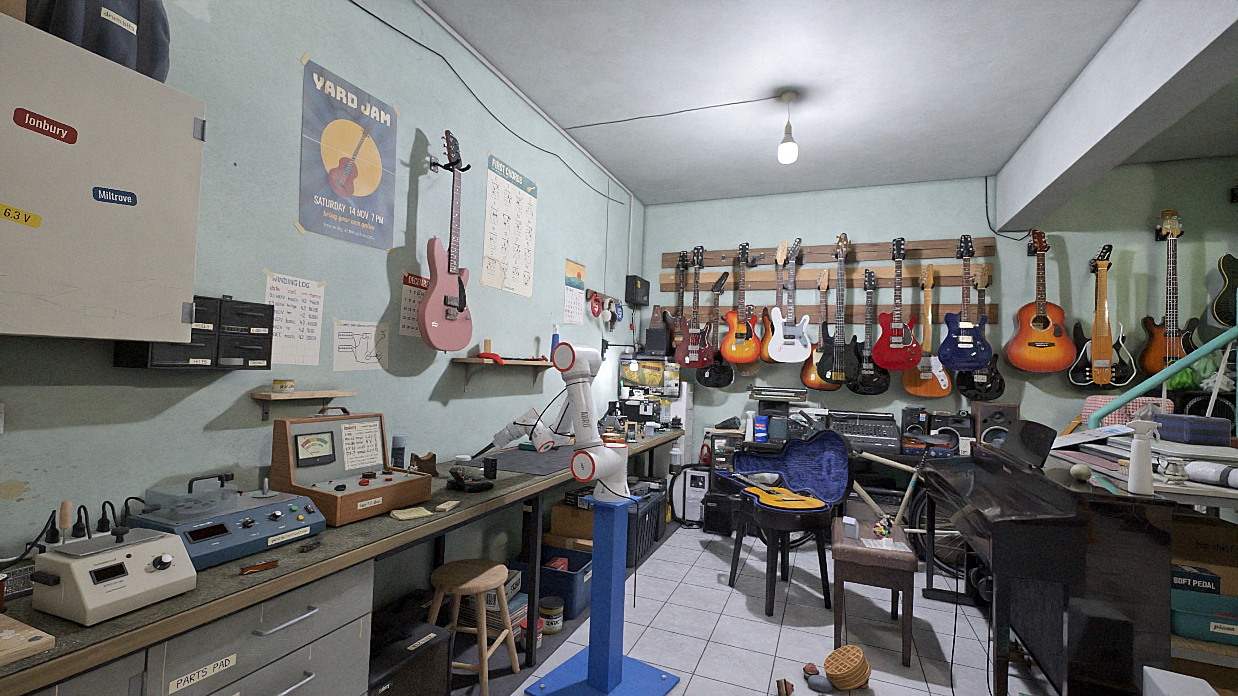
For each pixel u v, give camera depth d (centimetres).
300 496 145.8
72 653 84.0
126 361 133.5
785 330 425.0
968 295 377.9
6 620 89.0
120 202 111.5
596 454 199.1
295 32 179.2
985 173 398.5
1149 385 300.1
